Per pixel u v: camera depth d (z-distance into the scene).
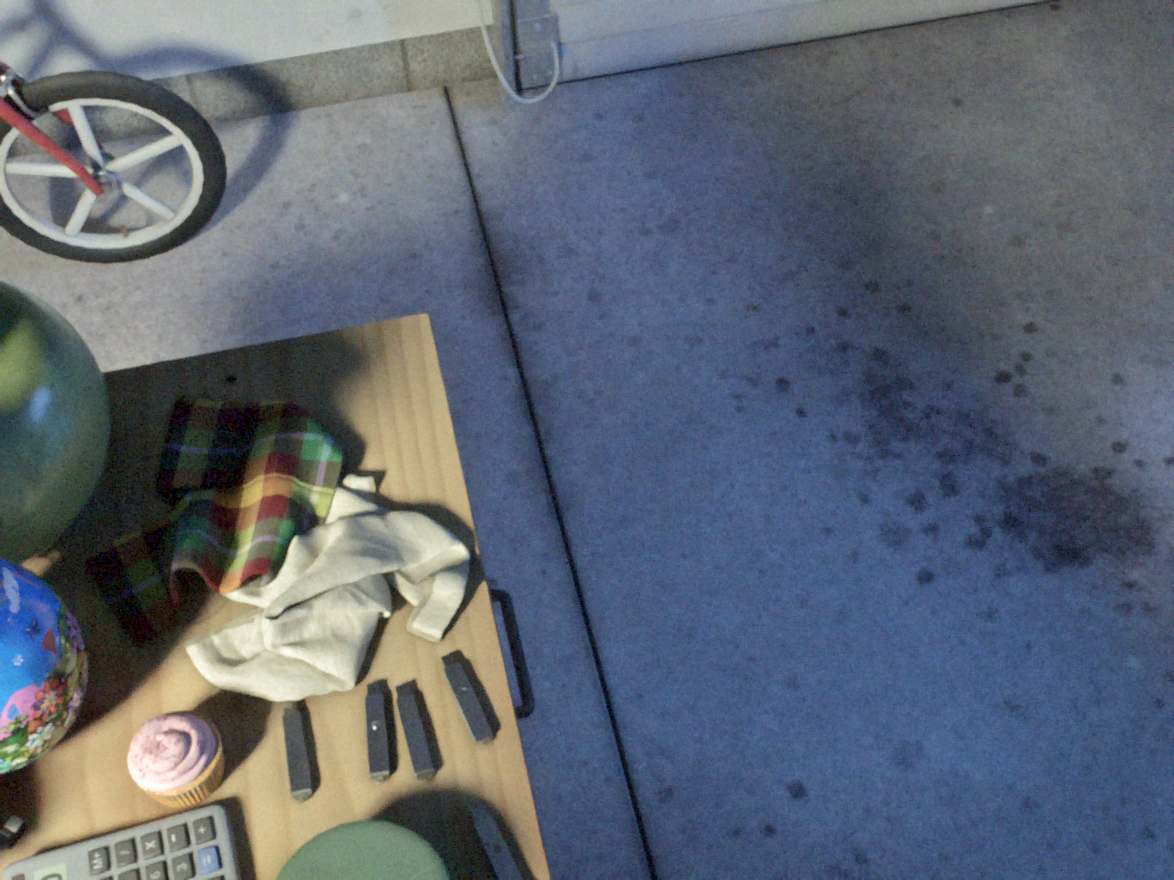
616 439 2.225
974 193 2.542
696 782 1.865
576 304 2.409
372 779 0.968
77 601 1.066
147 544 1.089
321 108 2.759
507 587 2.063
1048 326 2.338
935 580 2.043
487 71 2.783
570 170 2.620
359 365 1.203
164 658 1.033
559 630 2.015
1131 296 2.373
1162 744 1.874
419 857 0.885
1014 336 2.327
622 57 2.747
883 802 1.838
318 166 2.653
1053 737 1.886
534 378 2.309
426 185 2.609
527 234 2.519
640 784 1.866
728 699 1.938
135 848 0.928
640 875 1.790
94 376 1.040
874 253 2.458
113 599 1.060
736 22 2.740
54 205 2.613
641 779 1.870
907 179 2.571
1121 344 2.308
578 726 1.921
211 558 1.047
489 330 2.379
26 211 2.381
